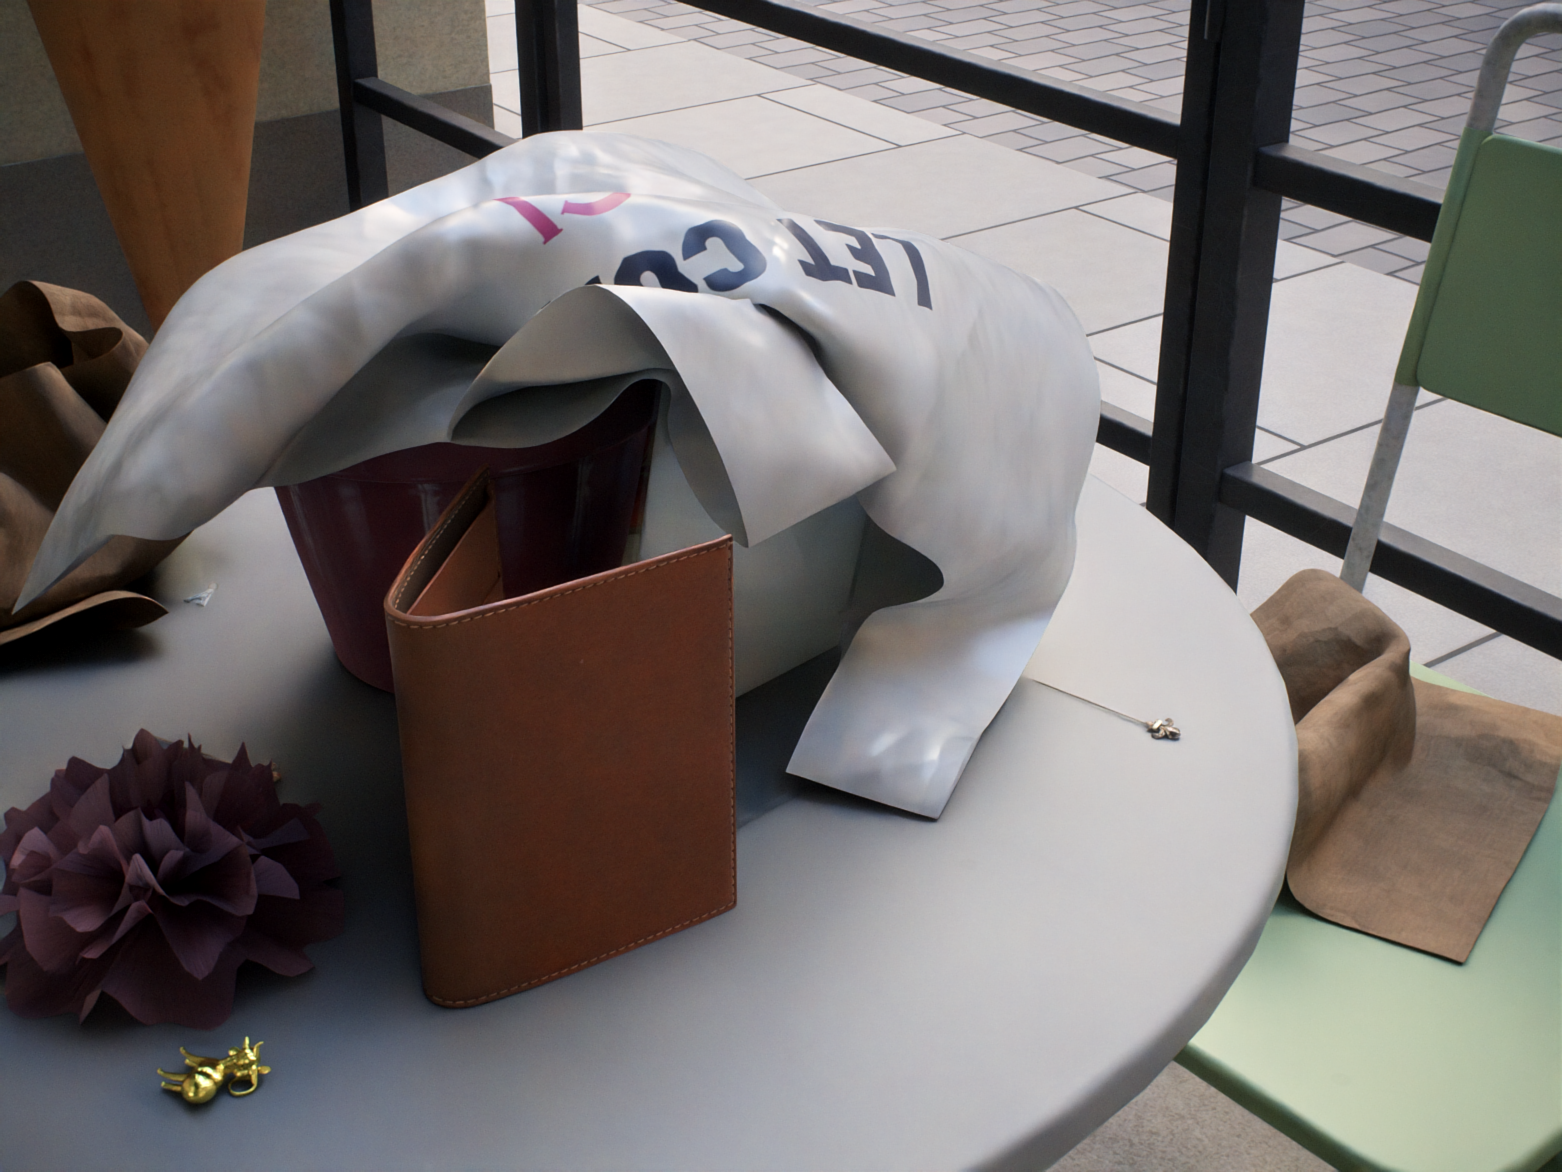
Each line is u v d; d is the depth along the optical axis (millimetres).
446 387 581
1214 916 584
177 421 538
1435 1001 986
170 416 543
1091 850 612
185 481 536
